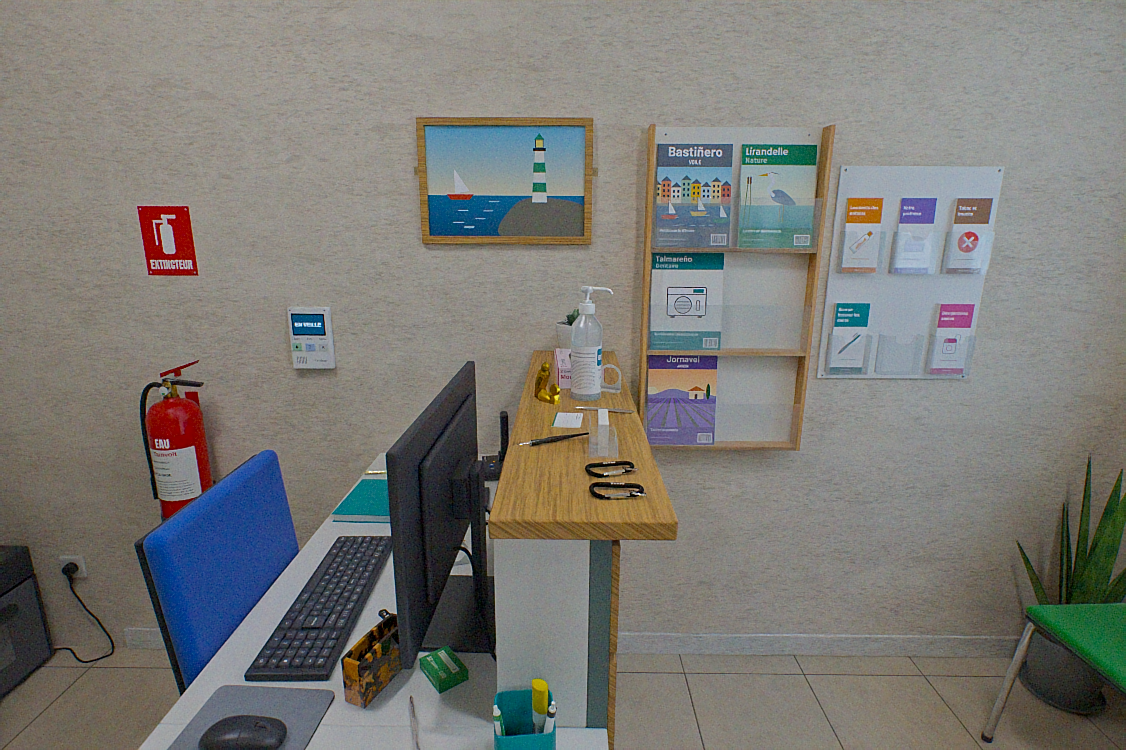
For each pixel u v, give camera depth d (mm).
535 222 1735
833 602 2048
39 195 1735
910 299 1782
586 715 873
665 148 1676
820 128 1666
